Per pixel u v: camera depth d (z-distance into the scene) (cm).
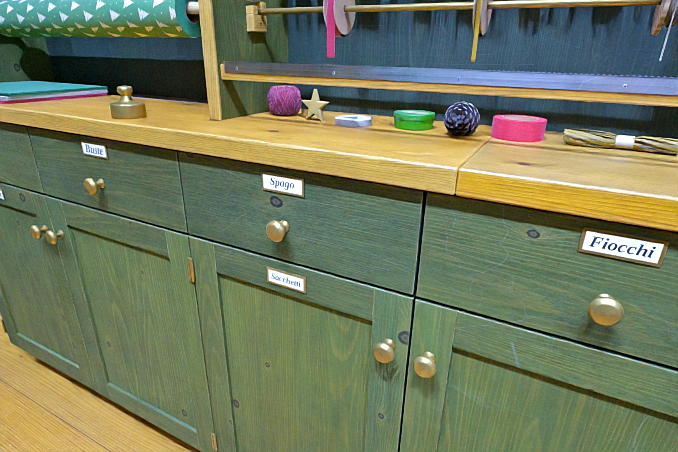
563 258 48.6
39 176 96.8
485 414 61.8
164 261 86.3
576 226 46.8
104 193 86.8
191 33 86.7
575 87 51.7
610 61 66.9
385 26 81.4
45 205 99.7
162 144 71.7
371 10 69.8
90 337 111.8
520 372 56.9
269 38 86.5
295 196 63.8
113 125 76.0
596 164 52.1
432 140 64.5
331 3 69.8
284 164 61.0
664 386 48.1
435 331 60.1
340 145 59.9
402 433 69.9
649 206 41.7
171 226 80.2
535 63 71.8
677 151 56.4
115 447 116.7
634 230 44.2
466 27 74.9
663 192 41.9
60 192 94.7
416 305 60.2
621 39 65.3
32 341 132.8
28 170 98.0
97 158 83.9
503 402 59.7
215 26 73.3
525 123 63.3
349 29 74.8
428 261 56.9
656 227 42.1
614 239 45.2
